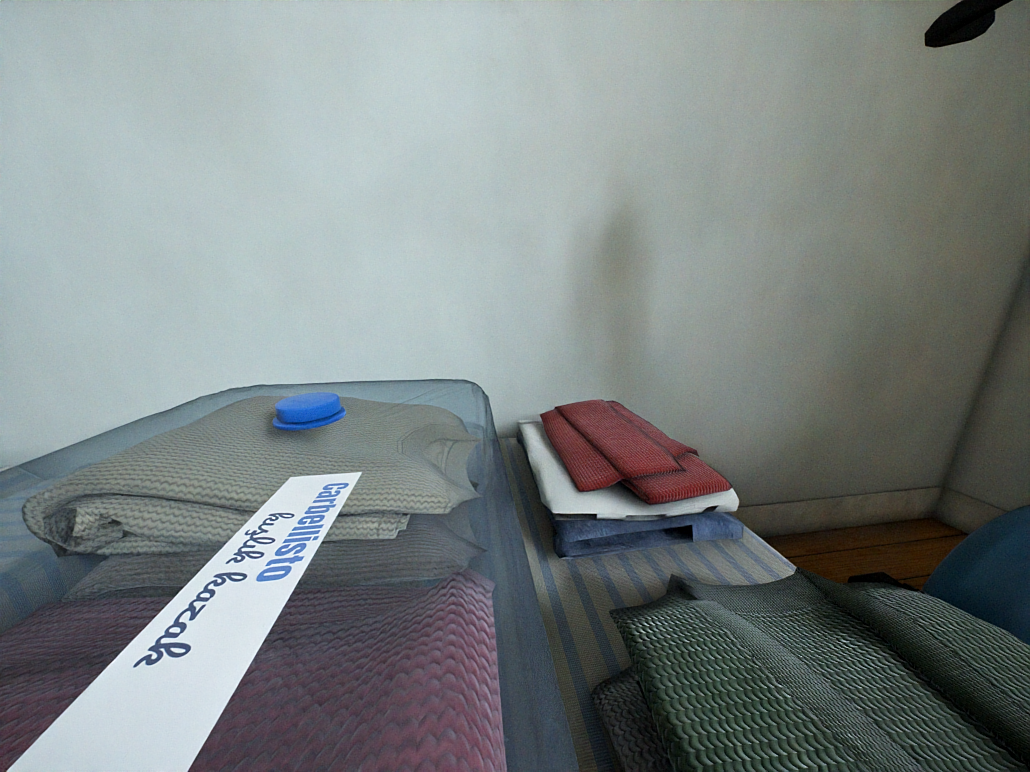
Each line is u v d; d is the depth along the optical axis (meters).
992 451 0.884
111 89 0.477
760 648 0.184
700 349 0.736
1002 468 0.868
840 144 0.667
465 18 0.520
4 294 0.518
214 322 0.573
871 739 0.143
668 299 0.694
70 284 0.528
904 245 0.750
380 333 0.621
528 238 0.619
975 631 0.193
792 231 0.699
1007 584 0.357
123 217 0.517
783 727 0.148
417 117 0.544
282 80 0.505
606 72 0.570
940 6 0.629
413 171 0.562
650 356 0.721
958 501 0.944
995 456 0.879
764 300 0.730
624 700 0.207
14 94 0.463
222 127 0.508
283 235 0.556
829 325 0.773
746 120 0.627
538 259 0.632
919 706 0.161
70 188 0.498
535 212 0.609
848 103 0.649
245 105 0.505
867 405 0.854
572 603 0.299
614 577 0.328
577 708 0.223
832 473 0.896
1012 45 0.671
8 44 0.450
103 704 0.092
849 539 0.905
